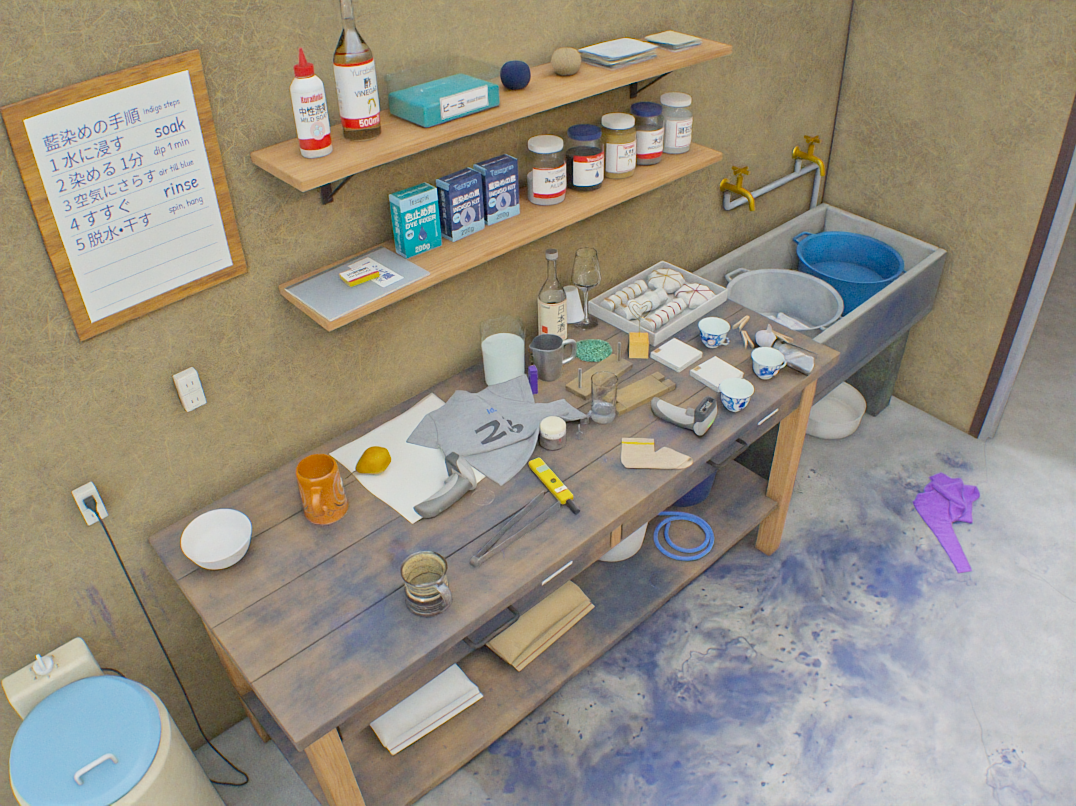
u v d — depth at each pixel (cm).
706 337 230.4
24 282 139.5
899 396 342.2
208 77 147.0
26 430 151.2
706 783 214.4
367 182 182.1
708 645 250.0
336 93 166.9
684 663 245.1
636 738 225.9
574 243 238.8
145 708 164.0
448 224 189.3
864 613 257.3
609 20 209.1
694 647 249.6
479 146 199.2
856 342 268.8
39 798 146.3
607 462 197.4
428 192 180.6
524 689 211.7
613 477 193.4
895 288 274.2
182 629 200.5
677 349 230.4
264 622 161.3
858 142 306.8
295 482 193.1
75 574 172.2
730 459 211.6
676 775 216.6
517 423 206.7
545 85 187.0
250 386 184.4
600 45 203.1
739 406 208.4
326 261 184.0
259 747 223.4
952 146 279.5
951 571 269.2
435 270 181.1
